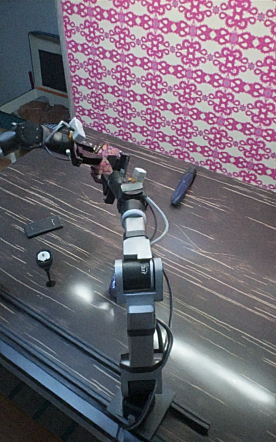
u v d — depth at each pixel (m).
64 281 1.262
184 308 1.179
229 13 1.275
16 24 2.539
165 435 0.920
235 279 1.258
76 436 1.615
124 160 1.026
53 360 1.041
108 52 1.641
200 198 1.560
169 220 1.468
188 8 1.341
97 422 0.947
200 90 1.502
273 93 1.349
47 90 2.583
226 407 0.965
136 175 1.049
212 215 1.485
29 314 1.162
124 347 1.088
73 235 1.417
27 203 1.553
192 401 0.977
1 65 2.867
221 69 1.404
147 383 0.840
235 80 1.398
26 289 1.241
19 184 1.645
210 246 1.366
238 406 0.966
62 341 1.104
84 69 1.772
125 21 1.509
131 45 1.557
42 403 1.716
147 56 1.545
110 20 1.544
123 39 1.562
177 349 1.081
